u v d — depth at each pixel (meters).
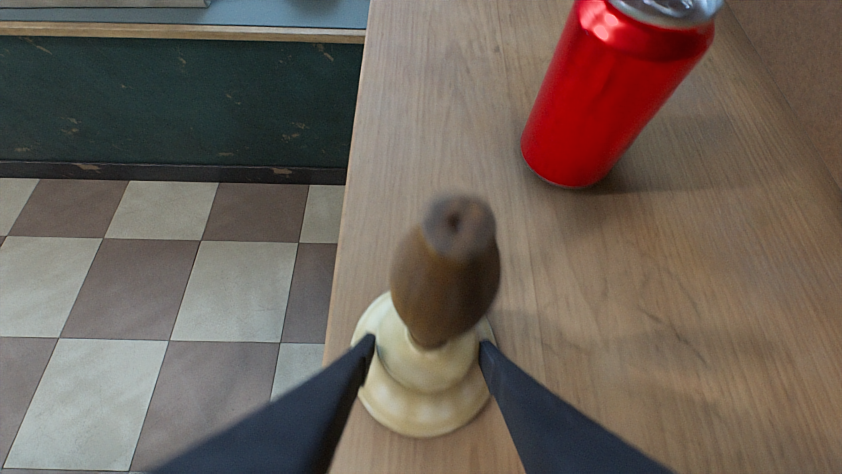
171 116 0.926
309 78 0.816
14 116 0.928
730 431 0.187
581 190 0.253
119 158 1.086
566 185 0.239
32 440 0.846
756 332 0.211
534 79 0.302
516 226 0.238
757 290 0.223
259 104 0.888
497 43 0.322
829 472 0.180
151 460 0.837
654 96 0.171
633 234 0.238
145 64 0.784
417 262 0.062
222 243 1.091
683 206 0.250
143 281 1.030
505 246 0.232
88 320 0.976
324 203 1.165
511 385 0.113
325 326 0.989
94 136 0.997
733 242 0.238
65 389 0.898
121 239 1.086
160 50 0.753
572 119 0.195
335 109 0.901
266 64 0.783
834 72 0.265
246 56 0.766
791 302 0.220
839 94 0.262
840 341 0.210
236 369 0.932
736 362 0.203
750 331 0.211
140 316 0.985
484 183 0.253
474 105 0.287
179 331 0.971
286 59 0.772
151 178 1.167
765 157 0.272
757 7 0.328
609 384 0.196
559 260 0.228
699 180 0.260
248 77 0.815
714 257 0.233
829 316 0.217
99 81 0.826
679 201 0.251
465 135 0.272
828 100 0.269
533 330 0.208
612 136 0.195
